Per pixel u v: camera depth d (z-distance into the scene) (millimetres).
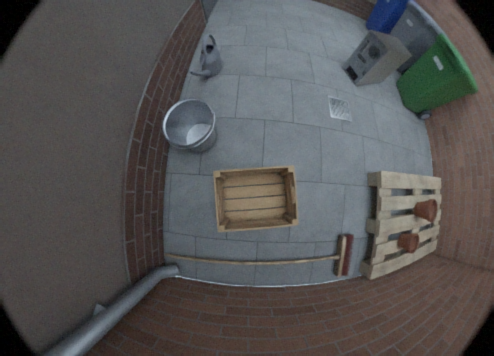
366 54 687
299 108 955
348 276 869
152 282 594
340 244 844
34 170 139
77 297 209
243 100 957
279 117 948
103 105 364
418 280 531
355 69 876
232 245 890
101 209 413
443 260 571
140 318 410
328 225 899
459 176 559
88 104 295
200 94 961
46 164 179
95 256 350
